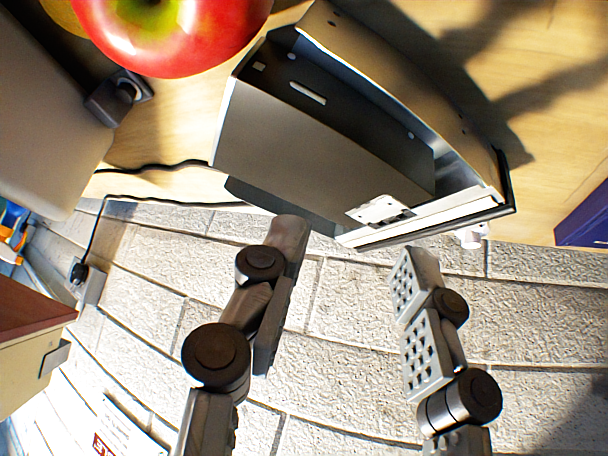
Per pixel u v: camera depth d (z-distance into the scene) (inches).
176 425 10.76
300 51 4.10
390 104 4.79
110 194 17.29
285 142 4.56
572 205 5.35
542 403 6.76
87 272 16.00
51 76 3.81
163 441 10.39
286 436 9.49
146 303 15.11
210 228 16.28
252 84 3.41
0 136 3.04
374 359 10.25
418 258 2.85
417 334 2.22
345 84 4.46
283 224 2.88
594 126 3.05
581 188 4.62
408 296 2.62
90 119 5.29
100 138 5.91
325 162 4.87
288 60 3.91
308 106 3.82
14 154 3.44
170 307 14.41
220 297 13.79
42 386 6.16
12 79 2.95
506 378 7.93
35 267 24.29
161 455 9.79
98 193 18.18
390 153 4.52
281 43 4.04
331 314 11.75
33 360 5.52
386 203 5.69
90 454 10.55
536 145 4.24
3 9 2.28
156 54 2.07
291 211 8.29
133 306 15.34
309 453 8.85
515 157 4.85
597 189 4.25
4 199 11.76
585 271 8.34
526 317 8.77
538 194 5.63
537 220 6.75
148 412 11.46
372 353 10.40
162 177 11.42
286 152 4.86
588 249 7.05
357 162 4.61
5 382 3.95
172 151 8.79
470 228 7.29
